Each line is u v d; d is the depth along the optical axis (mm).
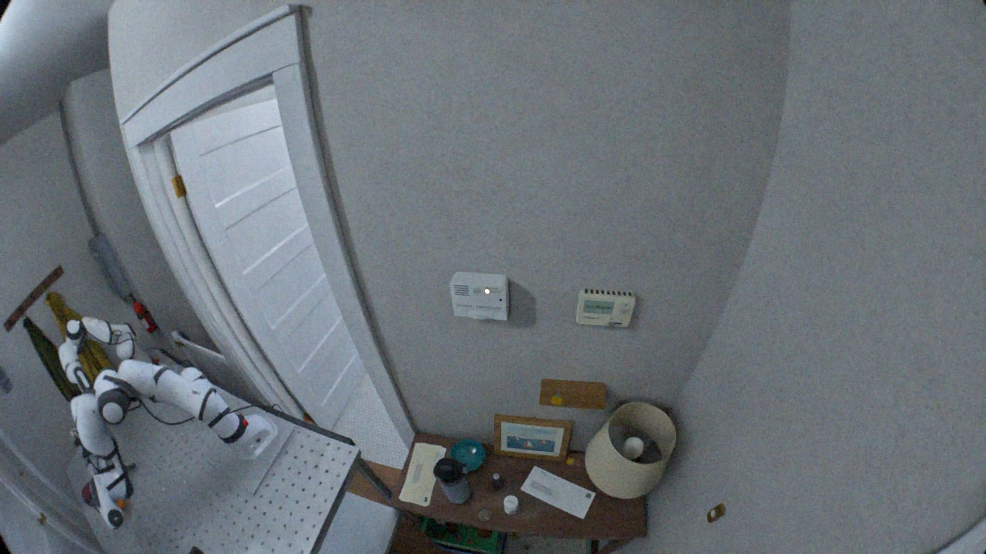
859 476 179
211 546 573
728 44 361
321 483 881
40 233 626
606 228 601
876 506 130
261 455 914
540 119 509
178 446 862
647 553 756
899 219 176
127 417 889
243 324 1300
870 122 197
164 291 1502
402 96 519
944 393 88
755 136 434
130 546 394
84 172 806
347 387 2147
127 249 1182
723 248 569
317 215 681
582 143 519
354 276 778
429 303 793
